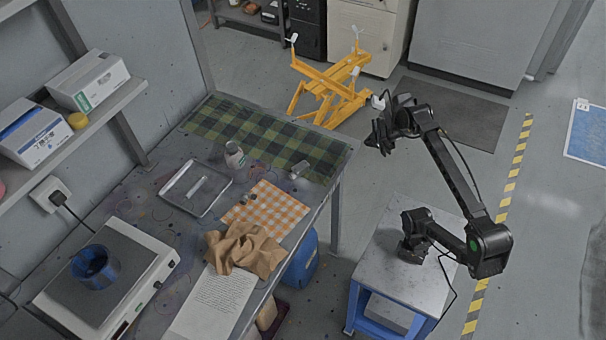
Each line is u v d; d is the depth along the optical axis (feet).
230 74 10.442
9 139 2.798
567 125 8.856
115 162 4.616
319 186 4.557
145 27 4.298
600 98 9.341
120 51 4.124
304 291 6.787
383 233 4.769
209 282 3.902
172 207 4.465
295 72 10.377
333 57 10.038
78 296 3.528
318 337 6.316
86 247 3.564
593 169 8.086
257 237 4.044
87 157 4.237
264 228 4.113
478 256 2.979
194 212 4.401
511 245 2.964
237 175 4.705
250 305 3.749
